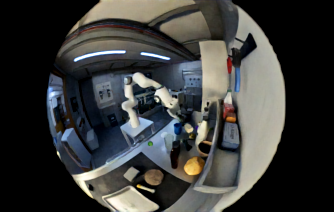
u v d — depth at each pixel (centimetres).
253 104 12.3
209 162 13.3
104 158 92.6
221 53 57.9
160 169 32.8
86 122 157.5
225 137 18.7
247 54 10.7
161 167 34.4
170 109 64.1
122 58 144.4
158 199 12.7
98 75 167.1
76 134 58.3
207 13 18.6
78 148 44.9
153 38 73.6
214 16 18.8
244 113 19.5
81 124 96.5
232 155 13.9
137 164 35.3
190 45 117.2
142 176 27.2
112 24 24.8
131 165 33.8
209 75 77.8
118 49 92.7
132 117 91.9
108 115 215.6
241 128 19.4
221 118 37.0
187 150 43.1
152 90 335.6
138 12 26.1
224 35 39.4
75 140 46.4
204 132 40.7
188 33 73.5
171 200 12.0
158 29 63.8
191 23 48.6
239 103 27.8
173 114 65.5
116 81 227.6
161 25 55.5
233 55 21.4
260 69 5.6
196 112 99.9
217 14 14.1
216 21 24.6
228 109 31.8
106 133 178.5
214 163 14.5
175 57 211.1
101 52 71.9
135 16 30.9
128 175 24.5
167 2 17.0
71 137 35.8
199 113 96.0
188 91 255.1
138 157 41.0
